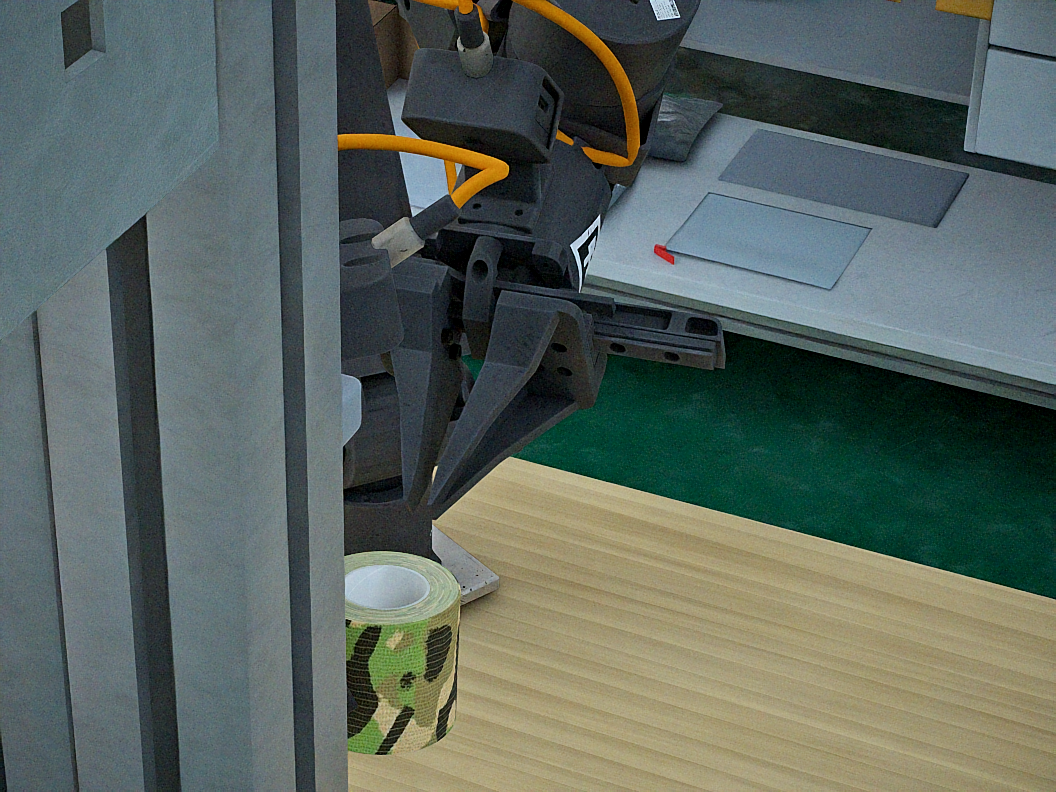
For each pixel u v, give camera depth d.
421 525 1.337
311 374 0.483
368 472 1.276
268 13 0.433
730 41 3.091
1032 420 2.904
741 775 1.260
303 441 0.488
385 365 1.007
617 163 1.001
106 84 0.391
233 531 0.472
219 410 0.460
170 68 0.408
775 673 1.324
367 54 1.270
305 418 0.485
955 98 2.996
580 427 2.872
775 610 1.366
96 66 0.387
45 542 0.493
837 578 1.390
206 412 0.461
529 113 0.915
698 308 2.721
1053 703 1.309
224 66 0.424
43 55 0.373
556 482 1.456
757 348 3.013
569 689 1.310
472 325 0.972
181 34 0.409
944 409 2.918
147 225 0.445
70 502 0.485
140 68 0.400
